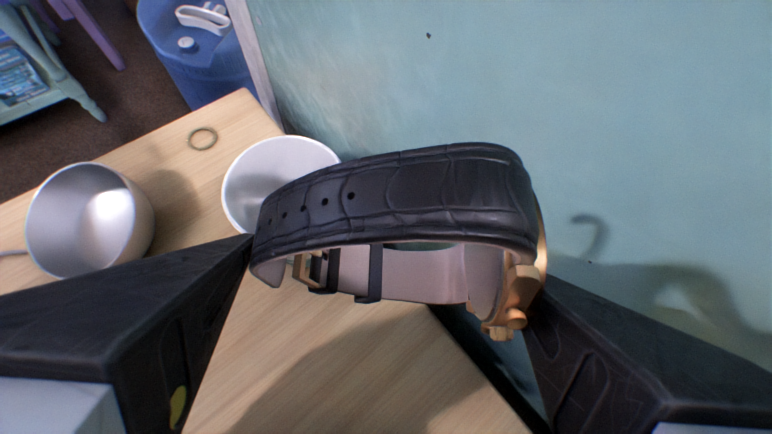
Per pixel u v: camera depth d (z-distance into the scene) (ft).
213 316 0.258
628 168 0.399
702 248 0.383
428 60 0.569
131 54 5.304
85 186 1.054
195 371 0.231
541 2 0.372
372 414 0.942
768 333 0.378
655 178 0.381
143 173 1.205
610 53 0.346
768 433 0.168
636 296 0.498
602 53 0.352
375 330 1.036
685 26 0.289
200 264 0.250
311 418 0.928
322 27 0.795
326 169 0.250
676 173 0.360
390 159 0.228
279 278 0.375
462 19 0.468
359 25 0.671
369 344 1.018
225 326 1.012
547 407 0.255
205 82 2.788
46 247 0.962
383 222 0.210
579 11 0.347
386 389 0.971
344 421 0.931
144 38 5.465
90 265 1.036
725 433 0.165
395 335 1.034
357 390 0.965
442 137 0.661
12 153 4.444
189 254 0.268
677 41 0.299
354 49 0.737
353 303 1.065
